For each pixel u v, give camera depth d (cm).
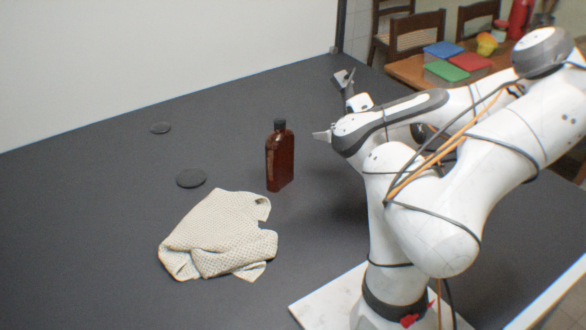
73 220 113.1
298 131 146.0
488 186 61.2
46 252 104.4
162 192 122.0
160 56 151.3
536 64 66.4
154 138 142.5
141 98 155.6
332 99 162.7
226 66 169.1
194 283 98.2
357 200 120.0
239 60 171.0
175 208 117.1
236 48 167.3
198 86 166.7
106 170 129.5
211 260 97.8
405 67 201.1
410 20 218.3
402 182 64.9
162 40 148.6
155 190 122.7
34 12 120.9
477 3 236.6
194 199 119.9
